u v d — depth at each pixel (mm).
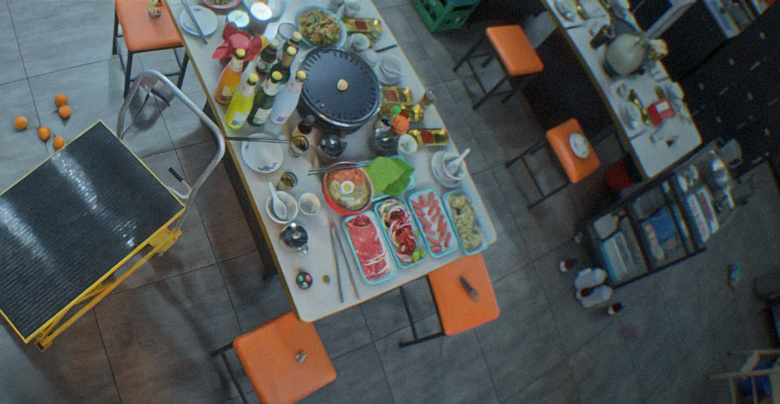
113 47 2894
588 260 2536
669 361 2254
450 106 2911
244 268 2508
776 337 2230
